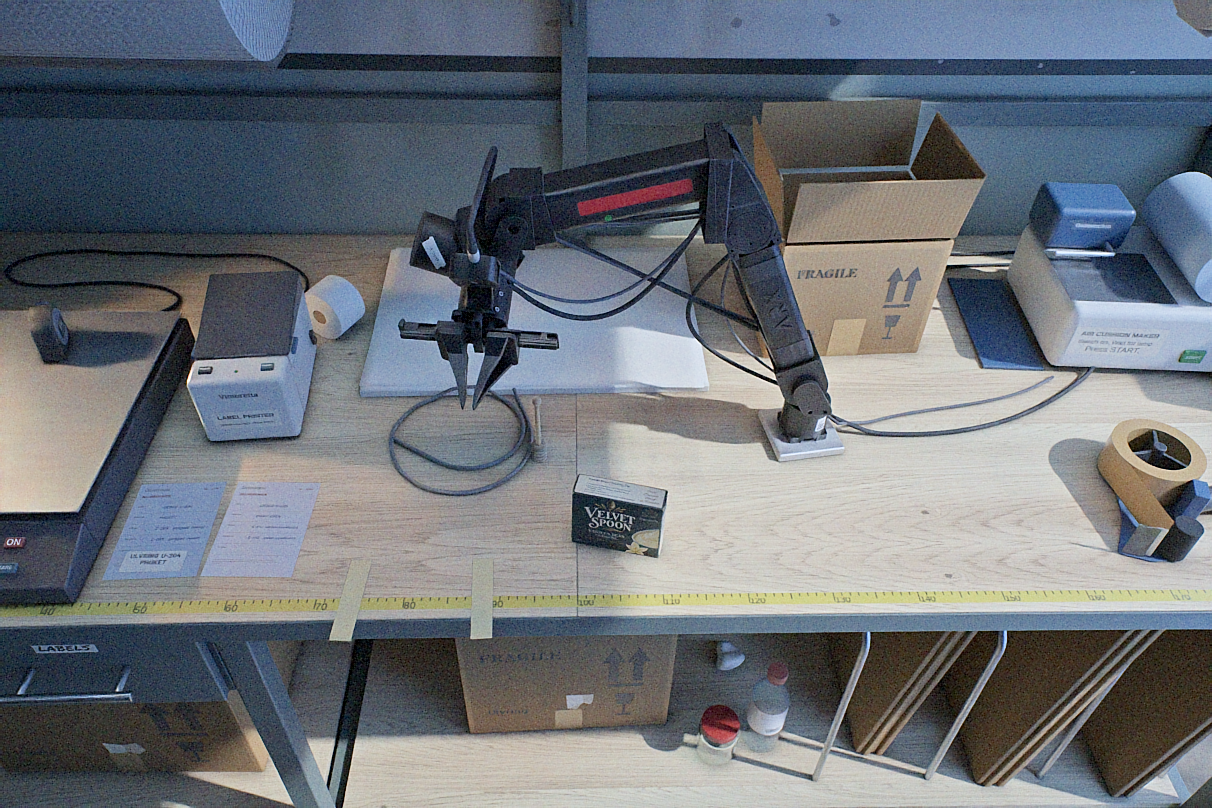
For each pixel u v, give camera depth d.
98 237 1.575
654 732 1.669
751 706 1.581
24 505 1.050
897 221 1.221
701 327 1.432
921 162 1.365
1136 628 1.083
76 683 1.122
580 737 1.659
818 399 1.158
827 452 1.226
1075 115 1.466
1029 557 1.115
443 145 1.501
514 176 0.968
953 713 1.705
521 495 1.169
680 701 1.715
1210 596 1.079
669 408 1.294
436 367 1.328
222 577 1.067
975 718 1.633
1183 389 1.349
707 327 1.432
